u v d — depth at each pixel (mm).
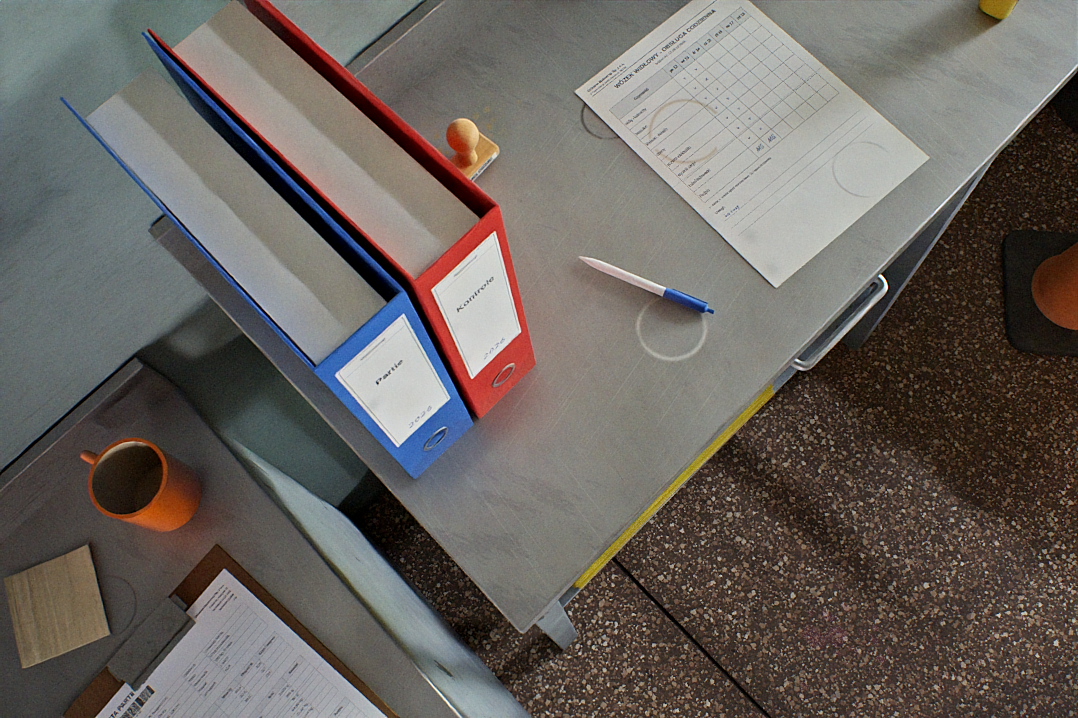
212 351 1142
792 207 960
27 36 679
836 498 1906
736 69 1015
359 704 976
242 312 963
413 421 784
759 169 976
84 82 745
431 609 1797
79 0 691
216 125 741
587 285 949
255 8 727
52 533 1058
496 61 1039
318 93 677
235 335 1155
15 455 1003
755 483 1926
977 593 1831
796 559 1874
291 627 1006
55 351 939
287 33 709
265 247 640
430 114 1023
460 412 857
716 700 1801
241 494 1058
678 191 974
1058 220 2065
